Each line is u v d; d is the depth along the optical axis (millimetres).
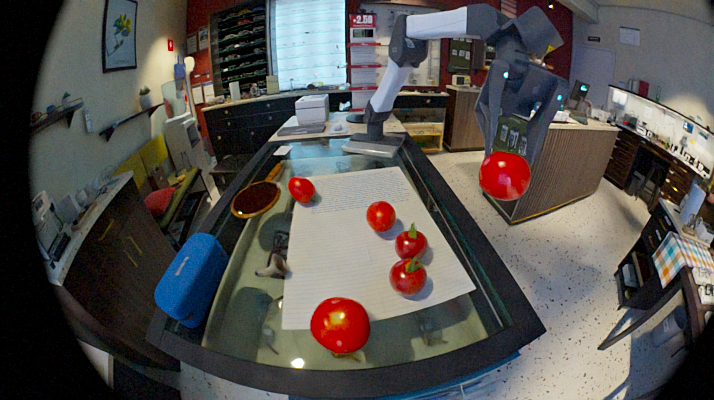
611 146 1385
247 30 1832
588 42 2173
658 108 1063
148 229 583
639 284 413
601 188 1813
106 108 422
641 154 1488
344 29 2098
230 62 1950
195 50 1726
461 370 148
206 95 2047
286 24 1927
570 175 1349
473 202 1815
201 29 1626
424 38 446
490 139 241
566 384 291
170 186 1094
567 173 1323
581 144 1216
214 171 1586
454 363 159
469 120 2570
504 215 1564
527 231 1406
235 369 115
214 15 1525
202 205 1595
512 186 217
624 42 1397
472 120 2578
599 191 1761
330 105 2089
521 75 225
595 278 814
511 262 1162
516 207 1367
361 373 152
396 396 145
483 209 1715
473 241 351
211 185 1853
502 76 207
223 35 1763
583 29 2174
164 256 654
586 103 1417
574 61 2645
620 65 1641
